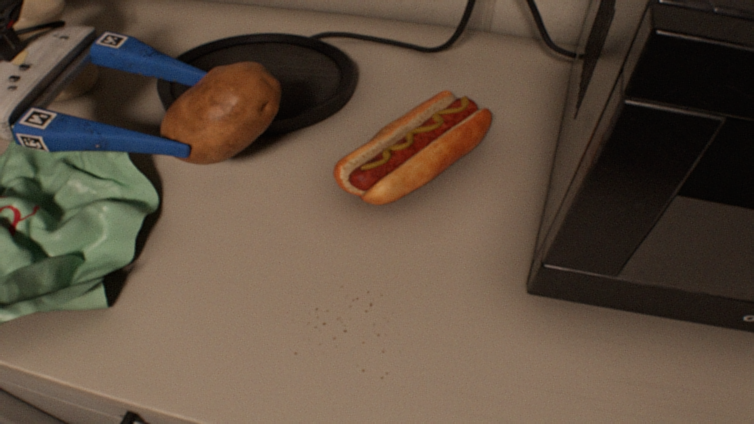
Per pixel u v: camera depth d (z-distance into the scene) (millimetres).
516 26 673
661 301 381
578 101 436
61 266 411
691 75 228
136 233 441
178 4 736
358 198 497
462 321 416
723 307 370
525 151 539
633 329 410
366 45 662
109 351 394
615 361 392
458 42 668
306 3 714
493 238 468
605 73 322
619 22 314
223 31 685
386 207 490
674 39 216
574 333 408
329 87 580
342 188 482
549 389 379
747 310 366
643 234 325
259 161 527
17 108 386
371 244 463
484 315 419
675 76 231
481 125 511
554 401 373
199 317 415
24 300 362
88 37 445
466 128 500
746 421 358
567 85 613
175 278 439
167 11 723
